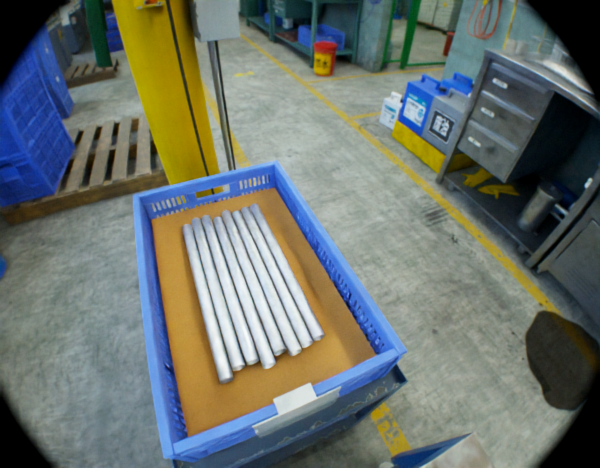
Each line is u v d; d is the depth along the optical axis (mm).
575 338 1235
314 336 539
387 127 2560
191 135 996
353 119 2648
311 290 628
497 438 979
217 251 666
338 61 3837
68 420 993
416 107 2118
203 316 563
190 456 417
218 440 397
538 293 1417
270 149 2279
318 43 3270
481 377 1143
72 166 1910
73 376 1112
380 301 1391
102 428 990
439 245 1634
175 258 681
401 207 1844
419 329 1295
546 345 1223
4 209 1615
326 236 630
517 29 1812
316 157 2212
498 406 1060
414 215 1797
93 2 666
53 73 2481
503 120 1442
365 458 960
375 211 1815
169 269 660
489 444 968
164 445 367
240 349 527
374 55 3401
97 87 3293
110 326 1275
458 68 2436
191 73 875
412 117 2190
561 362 1162
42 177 1590
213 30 781
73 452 915
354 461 955
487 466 456
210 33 784
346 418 942
